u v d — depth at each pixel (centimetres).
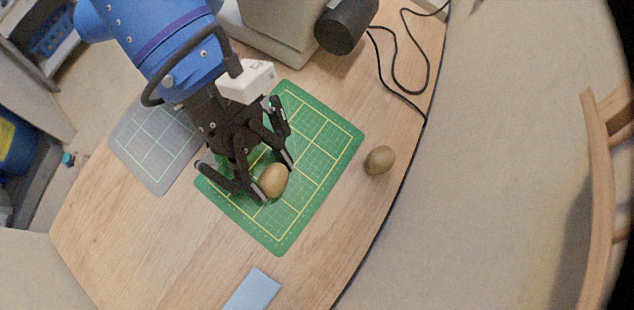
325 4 30.5
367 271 29.5
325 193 33.7
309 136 36.4
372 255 31.5
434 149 30.7
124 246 31.8
